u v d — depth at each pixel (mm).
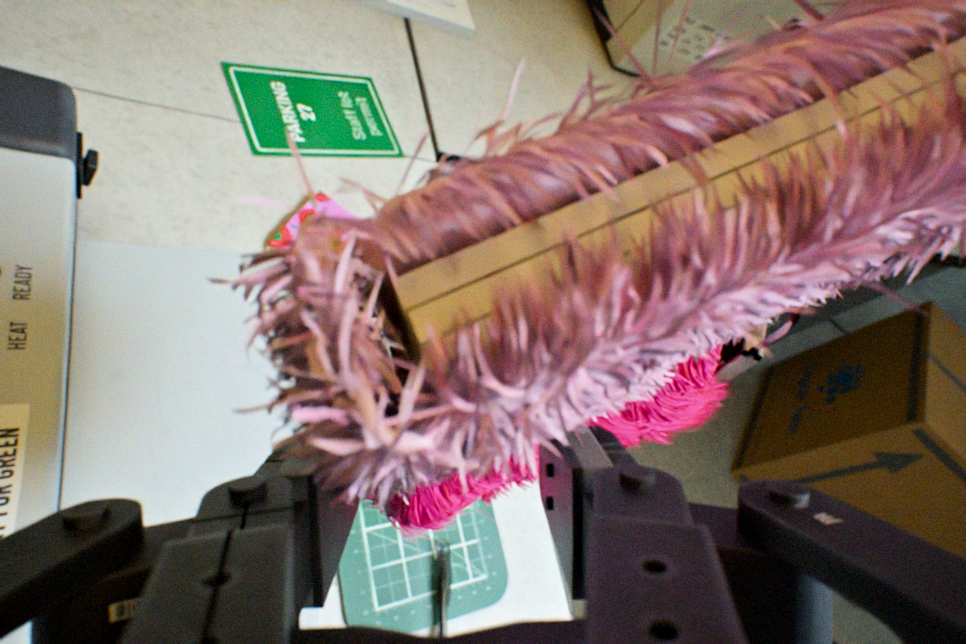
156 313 365
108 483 315
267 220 488
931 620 59
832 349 2163
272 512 77
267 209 493
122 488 317
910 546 68
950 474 1616
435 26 725
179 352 362
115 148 449
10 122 315
